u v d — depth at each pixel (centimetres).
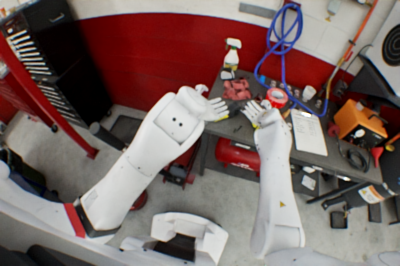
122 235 121.7
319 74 87.0
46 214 15.9
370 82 60.7
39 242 6.1
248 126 79.9
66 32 89.2
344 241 116.7
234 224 133.3
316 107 92.1
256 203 144.1
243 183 154.8
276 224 25.9
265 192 33.2
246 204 143.5
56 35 81.7
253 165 123.2
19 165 98.5
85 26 106.0
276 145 39.4
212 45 101.5
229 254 118.7
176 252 35.1
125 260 10.7
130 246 23.1
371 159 71.7
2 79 86.2
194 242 65.5
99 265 8.7
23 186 71.2
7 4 70.9
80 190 139.6
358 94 82.8
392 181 67.7
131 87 165.7
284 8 59.7
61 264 5.3
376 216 122.8
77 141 132.6
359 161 70.8
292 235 24.6
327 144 76.3
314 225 129.9
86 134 177.4
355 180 79.1
